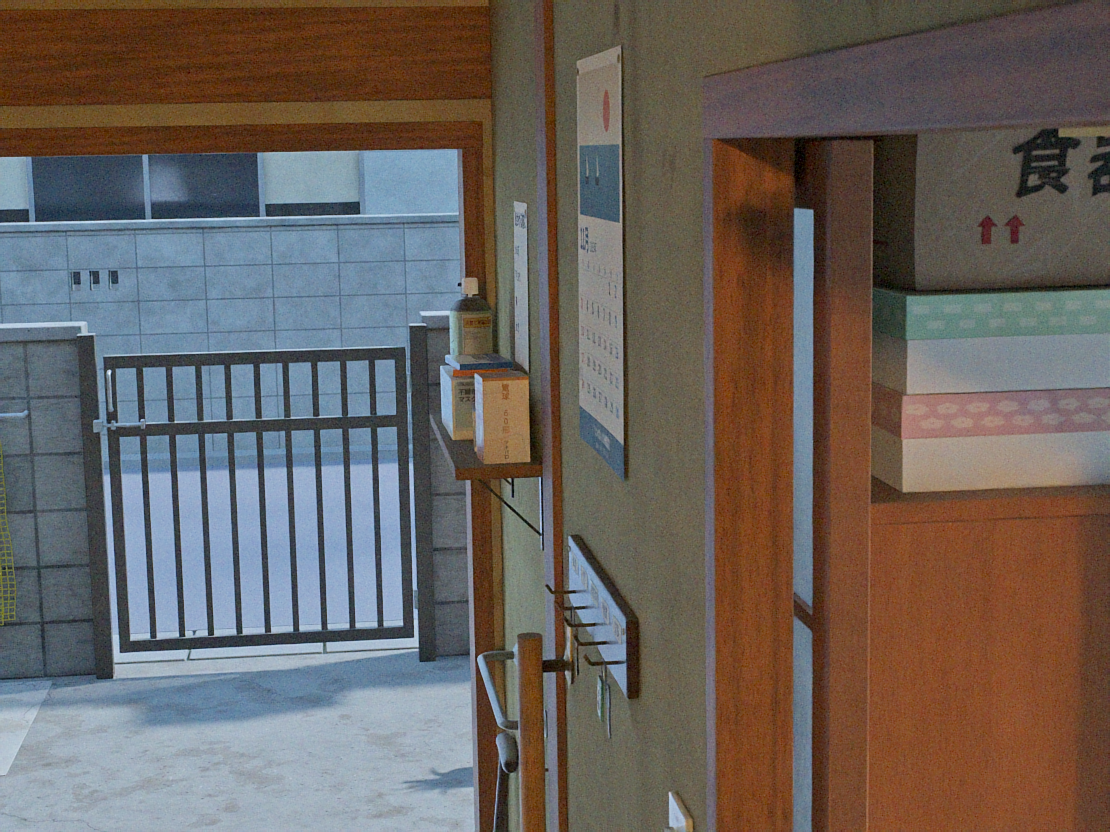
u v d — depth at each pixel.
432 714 5.956
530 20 2.441
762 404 1.355
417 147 3.018
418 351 6.405
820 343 1.314
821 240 1.301
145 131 2.958
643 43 1.616
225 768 5.467
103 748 5.674
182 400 11.041
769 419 1.358
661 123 1.546
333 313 11.081
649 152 1.606
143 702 6.147
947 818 1.565
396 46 2.976
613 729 1.942
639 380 1.701
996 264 1.545
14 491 6.355
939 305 1.522
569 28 2.075
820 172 1.297
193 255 10.923
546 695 2.550
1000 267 1.546
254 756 5.572
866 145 1.269
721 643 1.378
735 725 1.390
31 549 6.392
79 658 6.470
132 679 6.421
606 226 1.845
